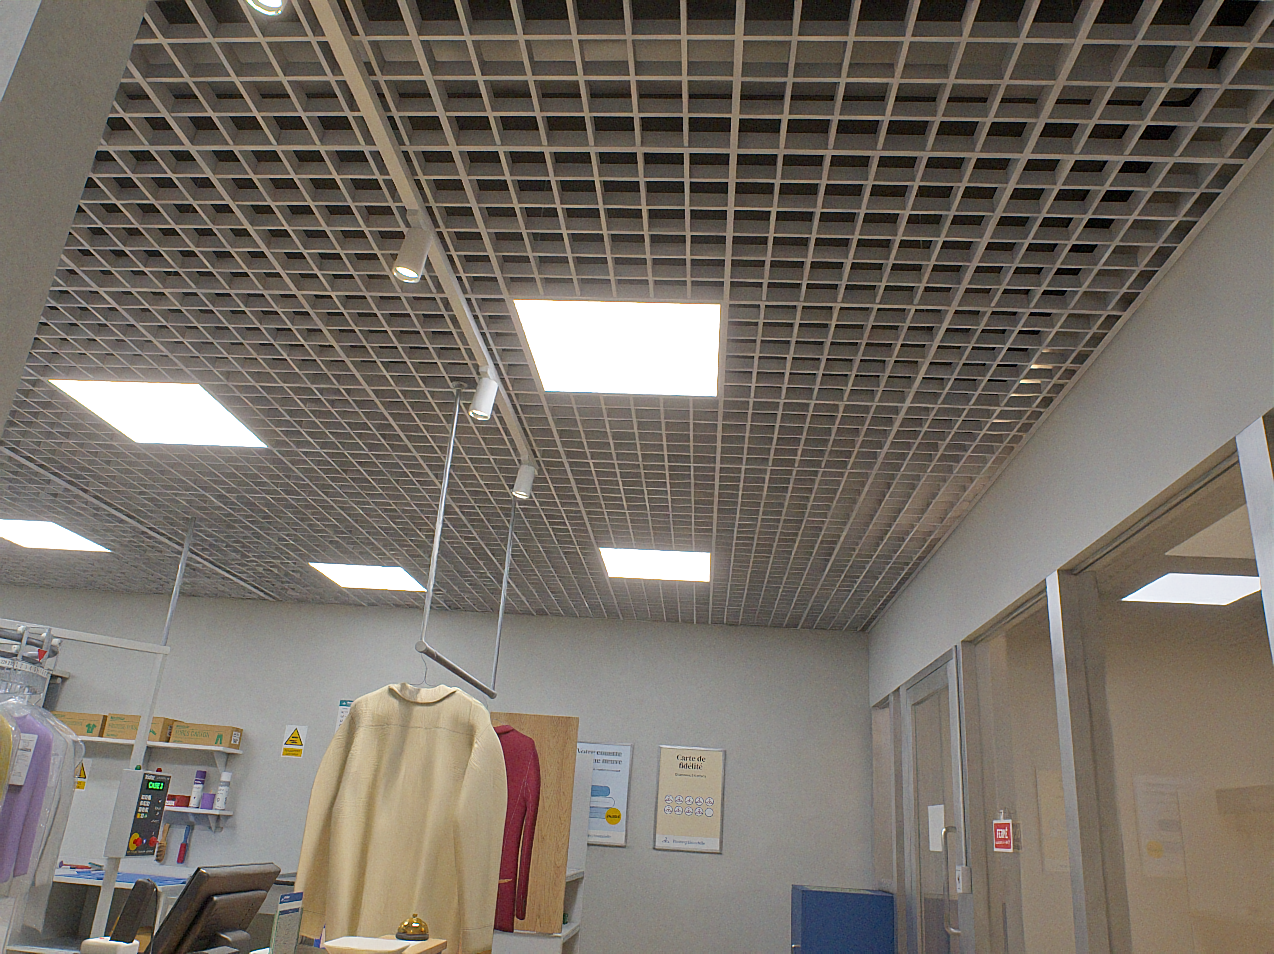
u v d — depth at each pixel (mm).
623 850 5908
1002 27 1649
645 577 5323
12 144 671
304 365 3104
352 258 2485
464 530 4776
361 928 2575
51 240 717
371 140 2023
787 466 3615
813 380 2968
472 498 4234
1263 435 1822
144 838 4256
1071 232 2165
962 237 2195
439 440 3638
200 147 2056
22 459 4112
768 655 6286
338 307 2705
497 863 2660
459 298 2534
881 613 5761
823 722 6109
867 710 6118
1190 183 1977
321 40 1751
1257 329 1855
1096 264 2261
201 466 4108
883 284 2399
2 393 673
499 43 2190
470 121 2925
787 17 2118
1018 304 2456
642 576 5307
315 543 5122
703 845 5881
